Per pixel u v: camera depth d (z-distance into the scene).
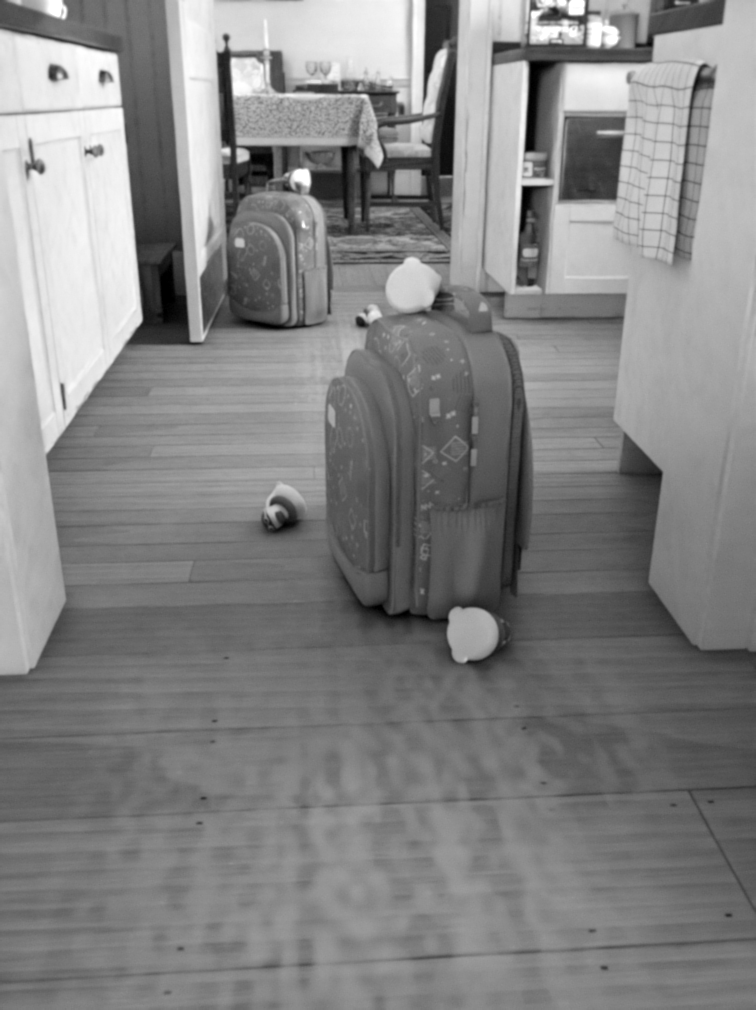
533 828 1.075
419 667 1.376
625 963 0.908
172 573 1.642
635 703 1.298
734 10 1.249
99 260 2.405
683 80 1.485
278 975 0.894
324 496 1.960
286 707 1.285
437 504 1.410
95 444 2.242
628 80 1.765
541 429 2.363
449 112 9.407
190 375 2.797
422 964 0.906
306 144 5.231
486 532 1.421
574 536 1.789
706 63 1.448
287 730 1.238
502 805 1.110
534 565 1.678
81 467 2.104
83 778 1.149
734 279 1.267
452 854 1.038
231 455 2.181
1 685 1.328
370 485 1.385
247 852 1.038
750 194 1.216
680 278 1.715
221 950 0.919
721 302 1.309
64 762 1.176
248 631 1.466
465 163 3.789
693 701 1.303
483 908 0.969
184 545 1.744
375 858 1.031
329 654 1.407
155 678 1.346
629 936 0.938
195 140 3.065
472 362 1.358
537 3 3.121
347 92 7.012
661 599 1.562
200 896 0.981
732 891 0.992
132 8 3.504
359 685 1.334
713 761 1.186
